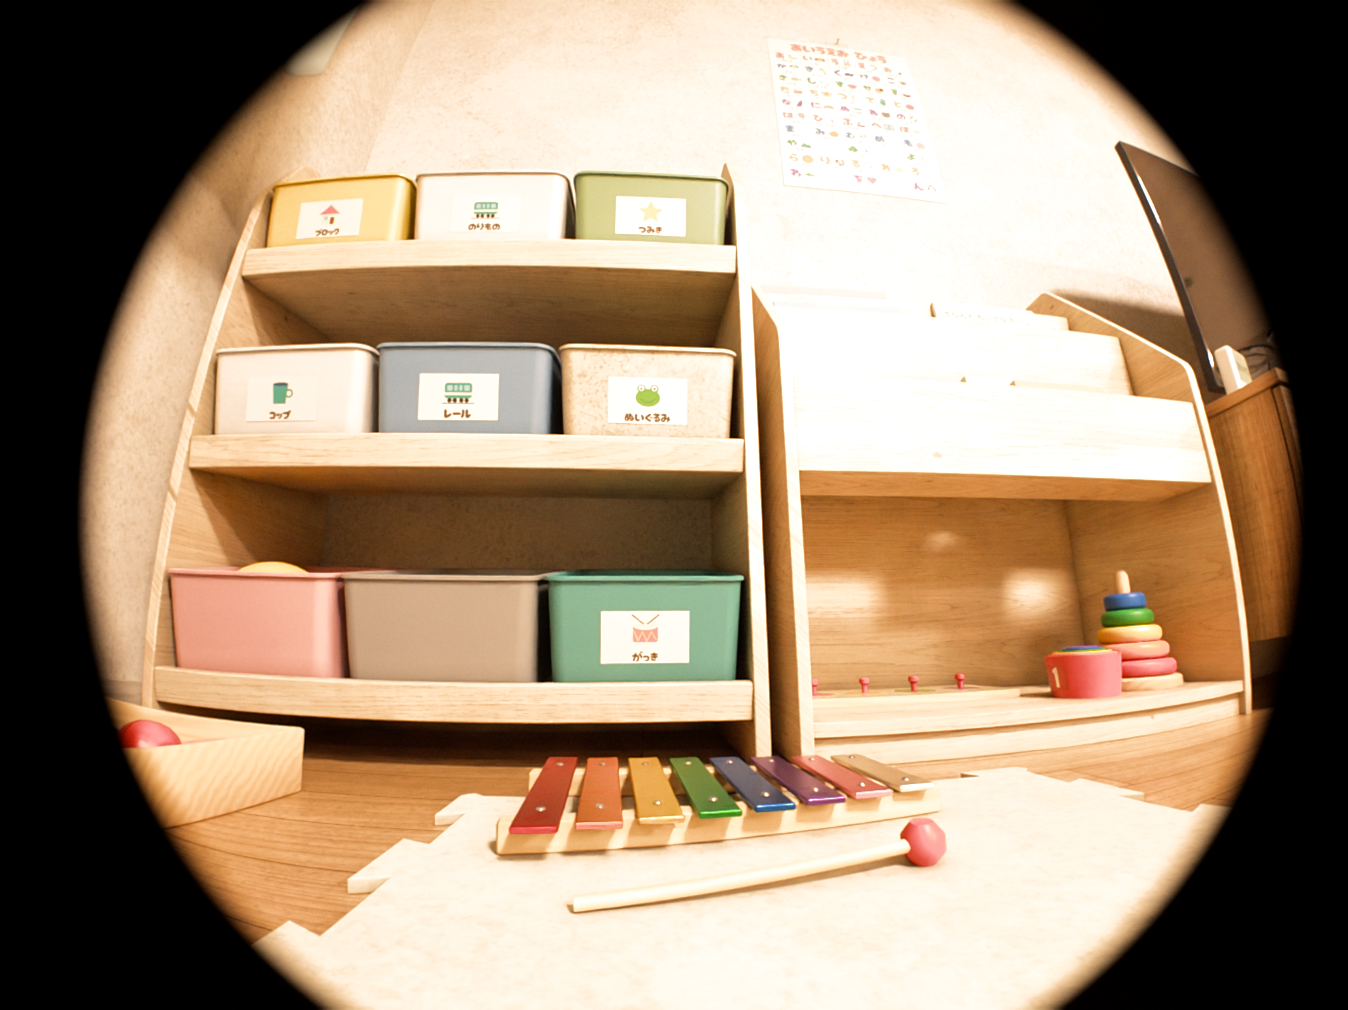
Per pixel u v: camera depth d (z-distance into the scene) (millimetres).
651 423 569
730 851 272
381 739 635
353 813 335
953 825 293
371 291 641
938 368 715
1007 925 173
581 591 505
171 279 538
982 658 818
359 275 599
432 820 335
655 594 511
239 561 598
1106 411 614
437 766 500
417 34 1101
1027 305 1025
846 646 808
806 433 576
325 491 737
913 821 249
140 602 520
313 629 483
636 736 709
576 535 840
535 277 627
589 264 606
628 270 614
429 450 534
